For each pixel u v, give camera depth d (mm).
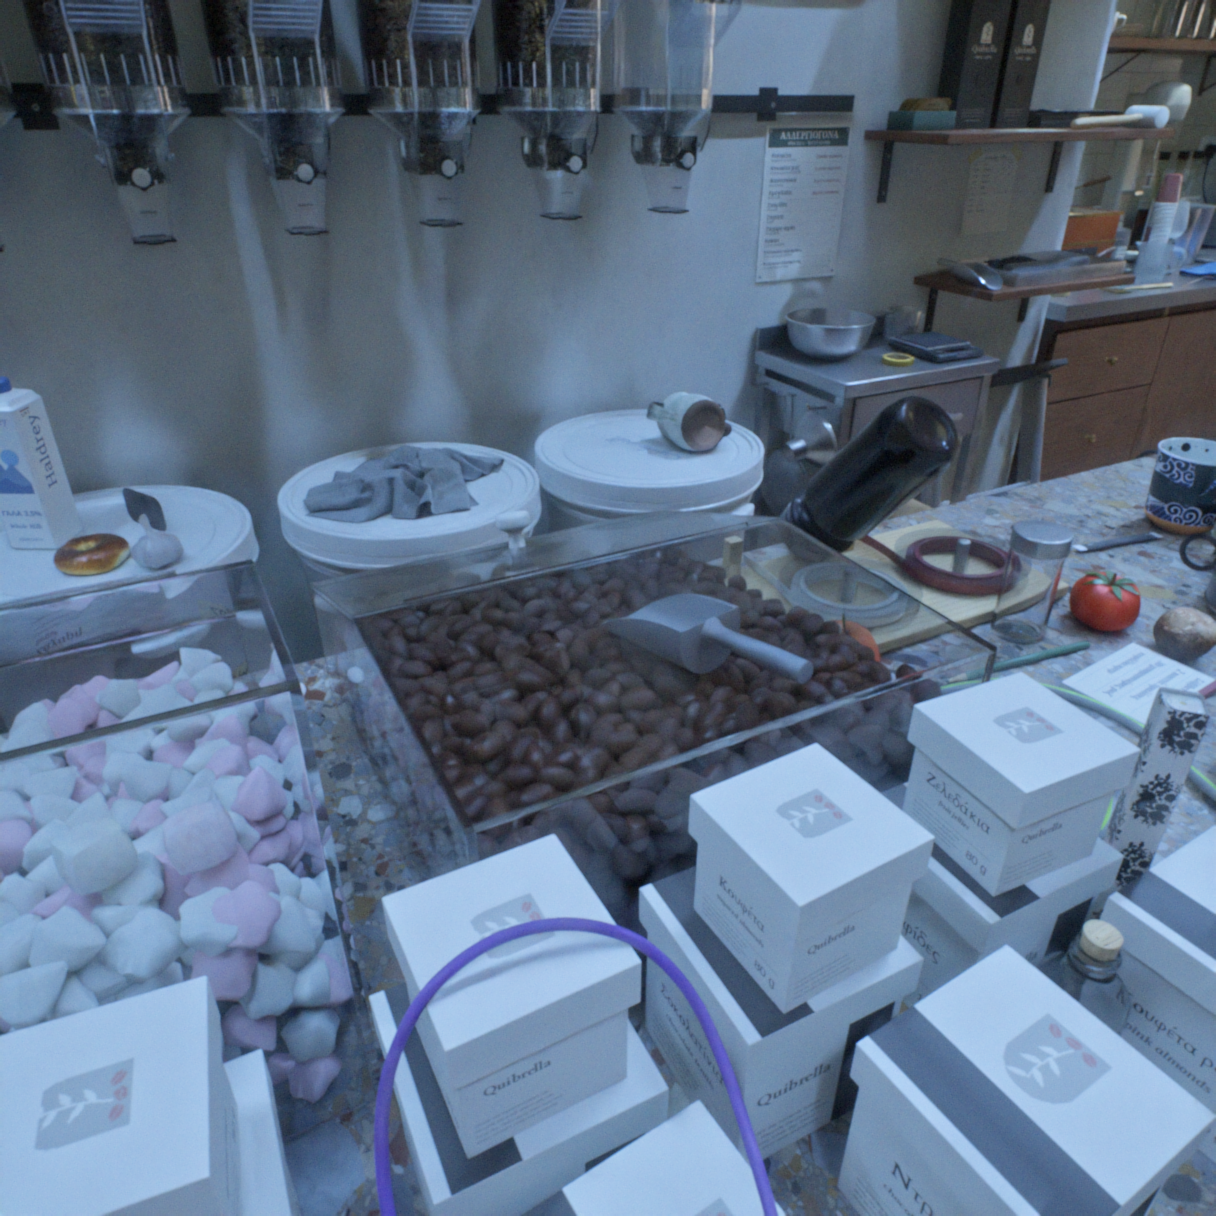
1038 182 2136
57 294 1347
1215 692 716
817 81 1762
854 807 365
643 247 1746
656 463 1599
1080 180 2909
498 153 1548
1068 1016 356
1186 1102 325
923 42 1832
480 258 1612
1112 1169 305
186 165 1351
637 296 1786
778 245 1880
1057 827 404
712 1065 390
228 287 1448
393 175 1487
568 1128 317
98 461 1471
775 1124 392
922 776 437
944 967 436
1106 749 398
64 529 1301
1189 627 748
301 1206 385
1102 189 2971
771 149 1777
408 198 1513
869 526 808
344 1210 384
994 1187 300
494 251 1618
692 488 1501
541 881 331
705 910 393
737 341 1941
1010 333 2315
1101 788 399
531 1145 312
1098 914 473
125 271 1374
